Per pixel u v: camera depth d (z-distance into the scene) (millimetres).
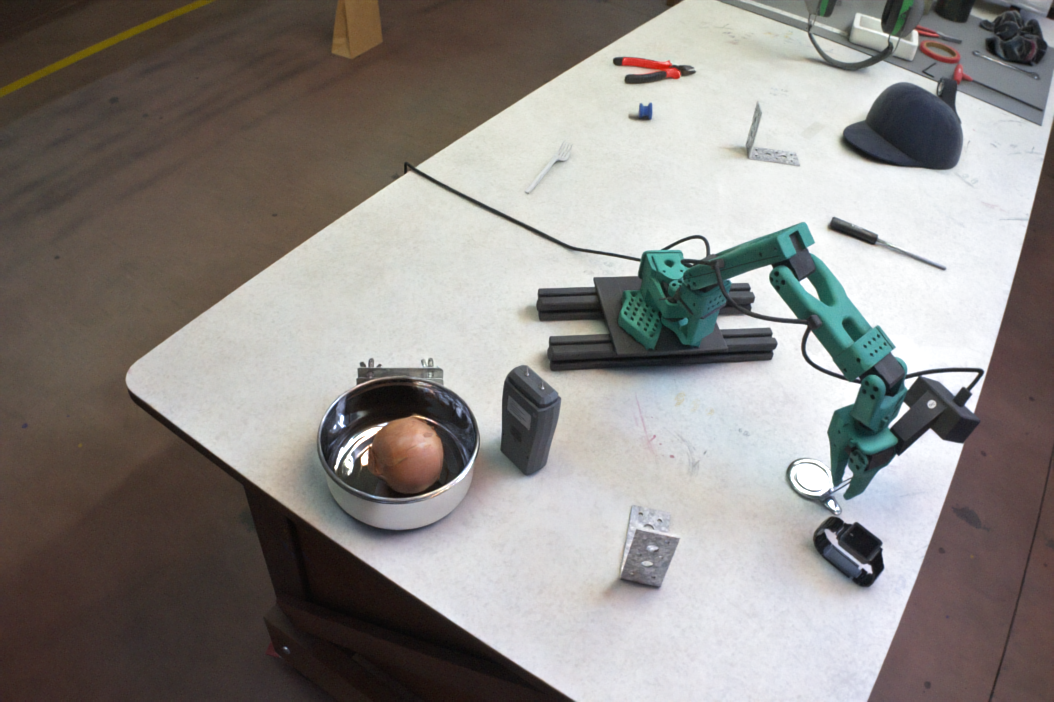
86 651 1636
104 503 1897
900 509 891
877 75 1681
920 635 1803
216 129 3067
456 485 815
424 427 837
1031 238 2998
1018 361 2488
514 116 1411
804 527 867
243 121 3116
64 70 3376
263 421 915
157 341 2278
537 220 1206
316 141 3039
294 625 1339
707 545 845
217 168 2883
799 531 863
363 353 998
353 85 3356
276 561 1254
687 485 897
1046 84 1778
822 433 962
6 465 1941
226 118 3126
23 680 1572
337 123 3137
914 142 1394
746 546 847
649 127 1420
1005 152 1506
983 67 1792
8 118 3081
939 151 1396
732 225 1237
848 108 1552
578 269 1136
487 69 3526
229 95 3254
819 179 1353
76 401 2104
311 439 903
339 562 1132
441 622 782
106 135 3010
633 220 1224
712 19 1796
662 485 895
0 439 1994
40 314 2319
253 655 1675
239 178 2847
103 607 1711
